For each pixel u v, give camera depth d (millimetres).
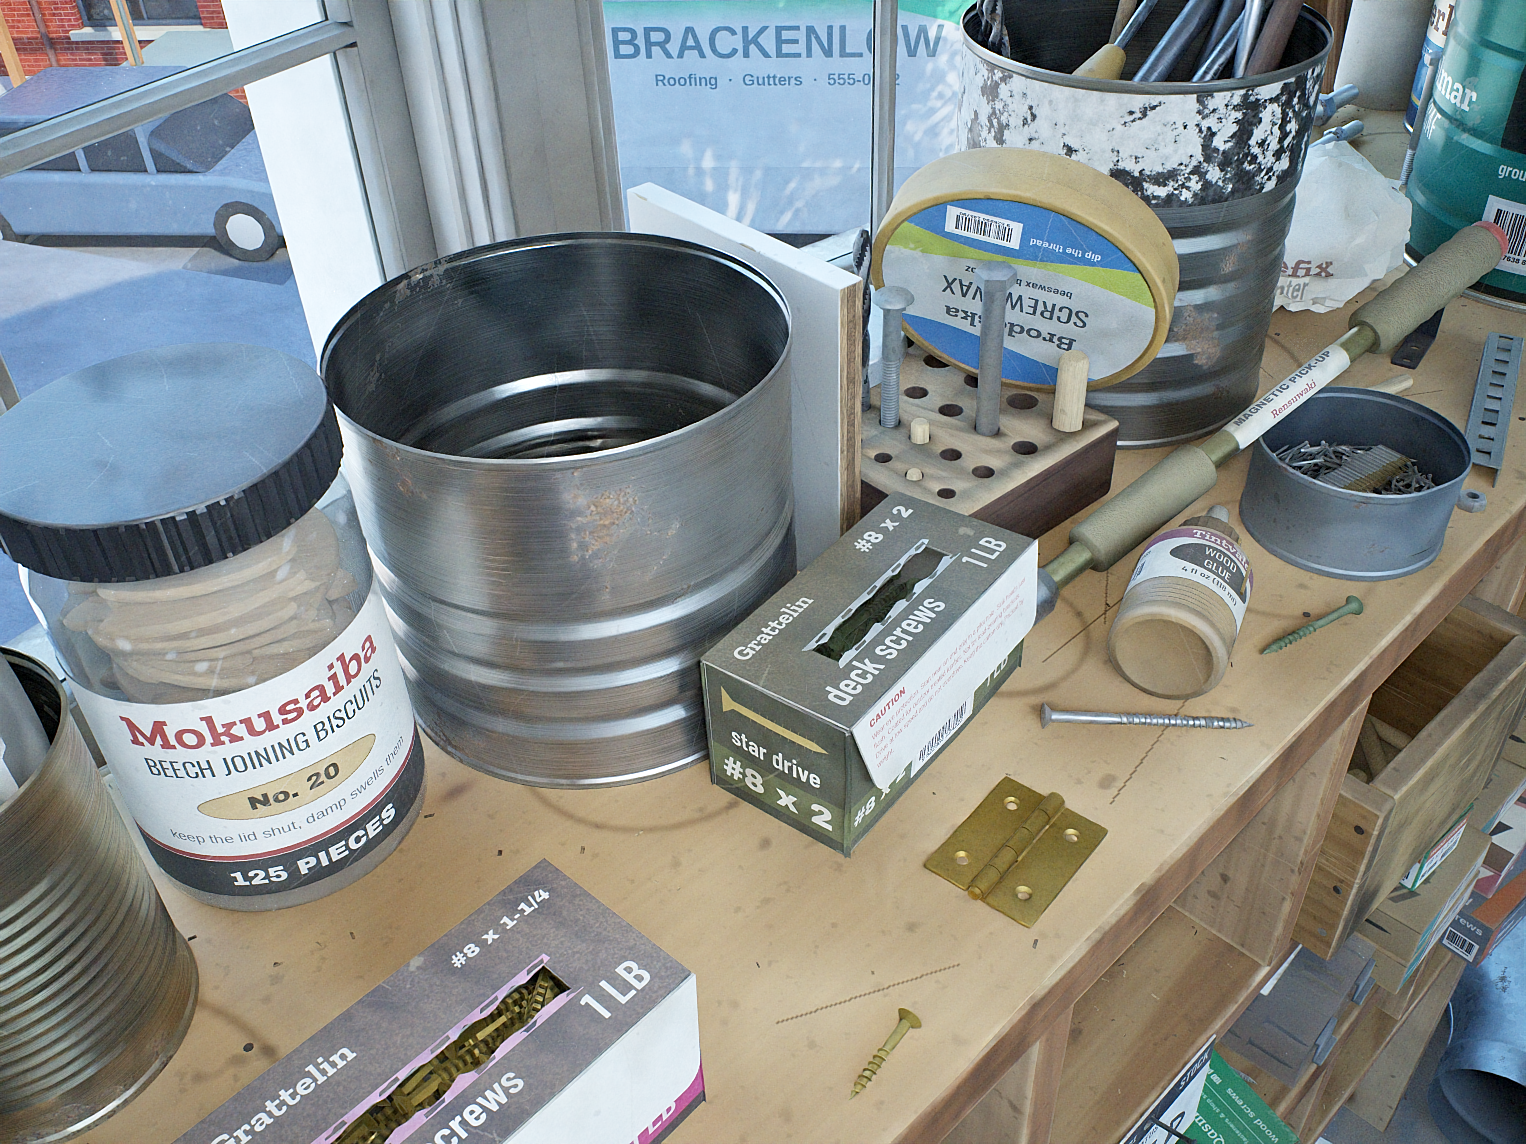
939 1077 389
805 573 478
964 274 553
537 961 354
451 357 527
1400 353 696
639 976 348
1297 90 553
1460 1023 1517
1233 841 621
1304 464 595
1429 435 582
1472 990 1528
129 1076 389
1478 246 587
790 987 415
